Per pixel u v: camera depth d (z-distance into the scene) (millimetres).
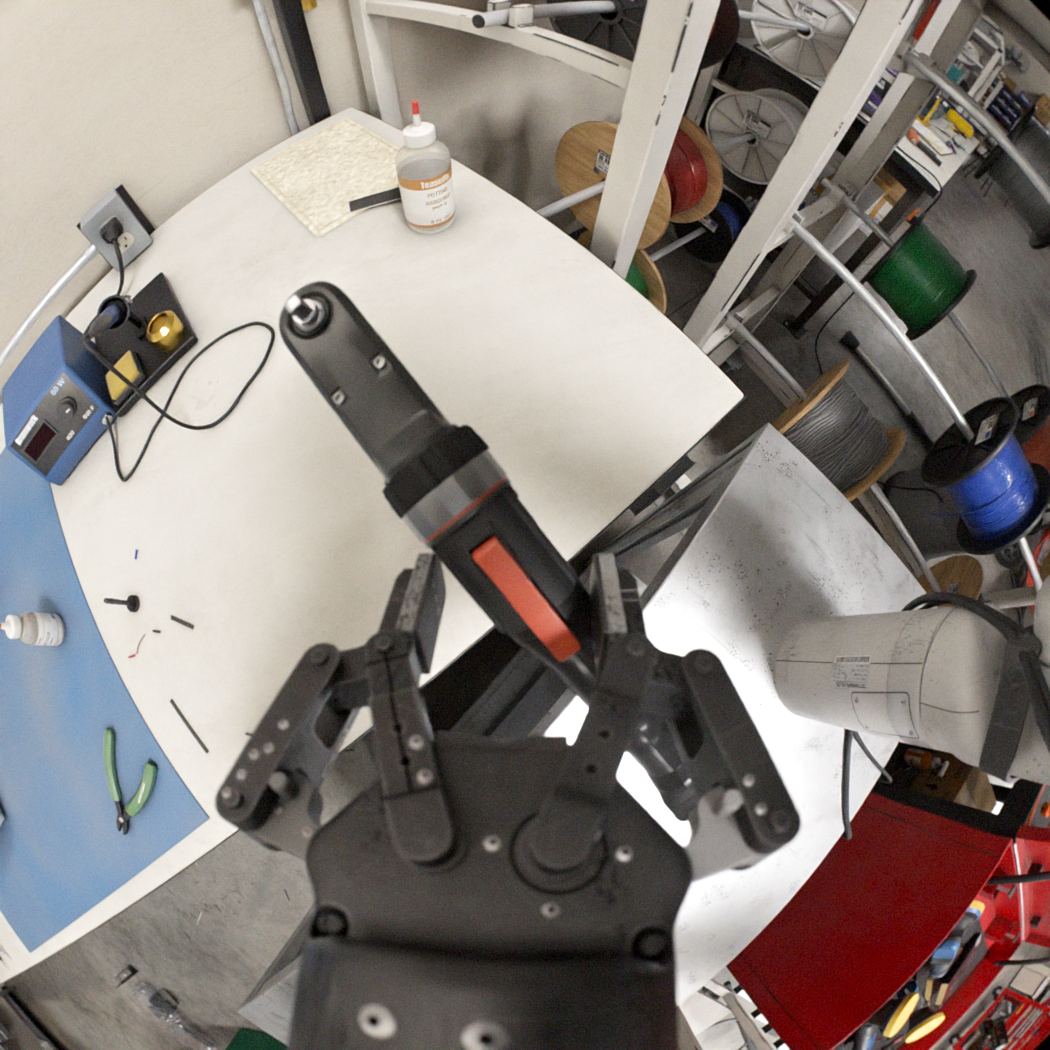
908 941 331
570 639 143
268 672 352
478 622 367
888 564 371
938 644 178
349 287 427
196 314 421
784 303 1508
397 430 147
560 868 69
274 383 404
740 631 355
